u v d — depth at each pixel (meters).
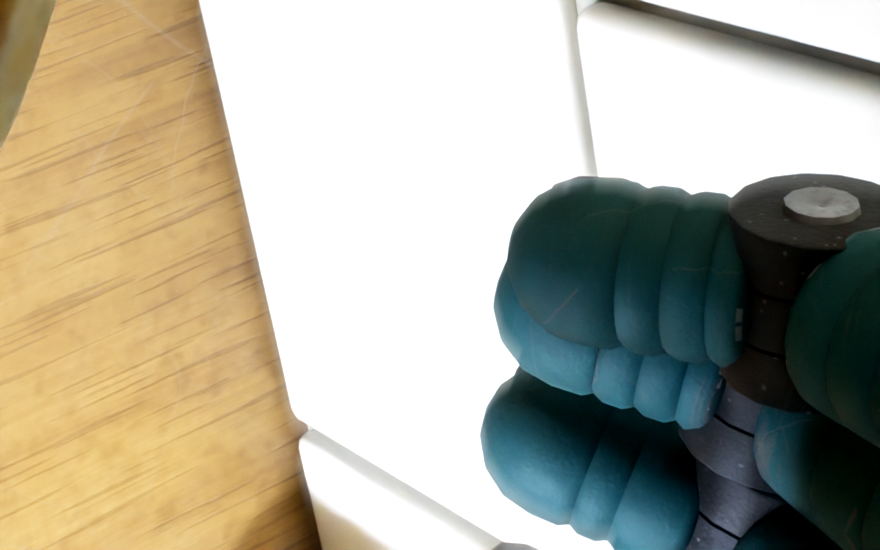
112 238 0.361
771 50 0.247
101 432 0.370
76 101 0.350
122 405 0.371
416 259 0.328
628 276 0.149
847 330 0.140
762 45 0.249
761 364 0.149
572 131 0.283
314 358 0.371
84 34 0.348
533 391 0.186
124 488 0.376
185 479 0.383
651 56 0.260
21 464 0.362
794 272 0.144
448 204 0.314
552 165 0.288
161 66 0.357
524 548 0.198
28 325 0.356
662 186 0.154
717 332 0.149
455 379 0.333
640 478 0.183
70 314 0.360
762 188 0.152
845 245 0.144
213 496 0.387
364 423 0.365
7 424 0.359
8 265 0.351
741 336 0.149
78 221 0.356
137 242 0.364
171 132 0.362
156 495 0.380
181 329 0.374
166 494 0.381
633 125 0.269
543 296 0.152
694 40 0.255
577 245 0.151
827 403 0.144
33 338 0.357
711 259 0.148
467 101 0.299
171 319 0.372
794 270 0.144
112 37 0.351
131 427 0.373
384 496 0.370
